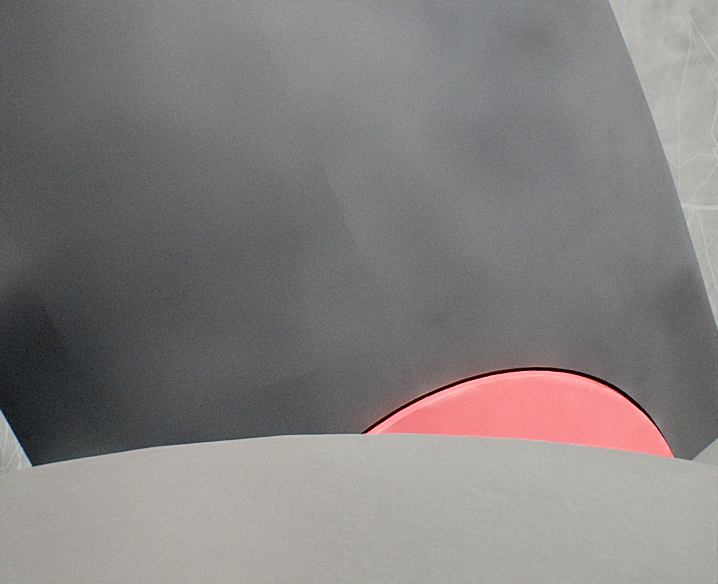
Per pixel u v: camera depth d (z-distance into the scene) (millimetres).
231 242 127
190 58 123
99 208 128
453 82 129
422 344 131
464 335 132
